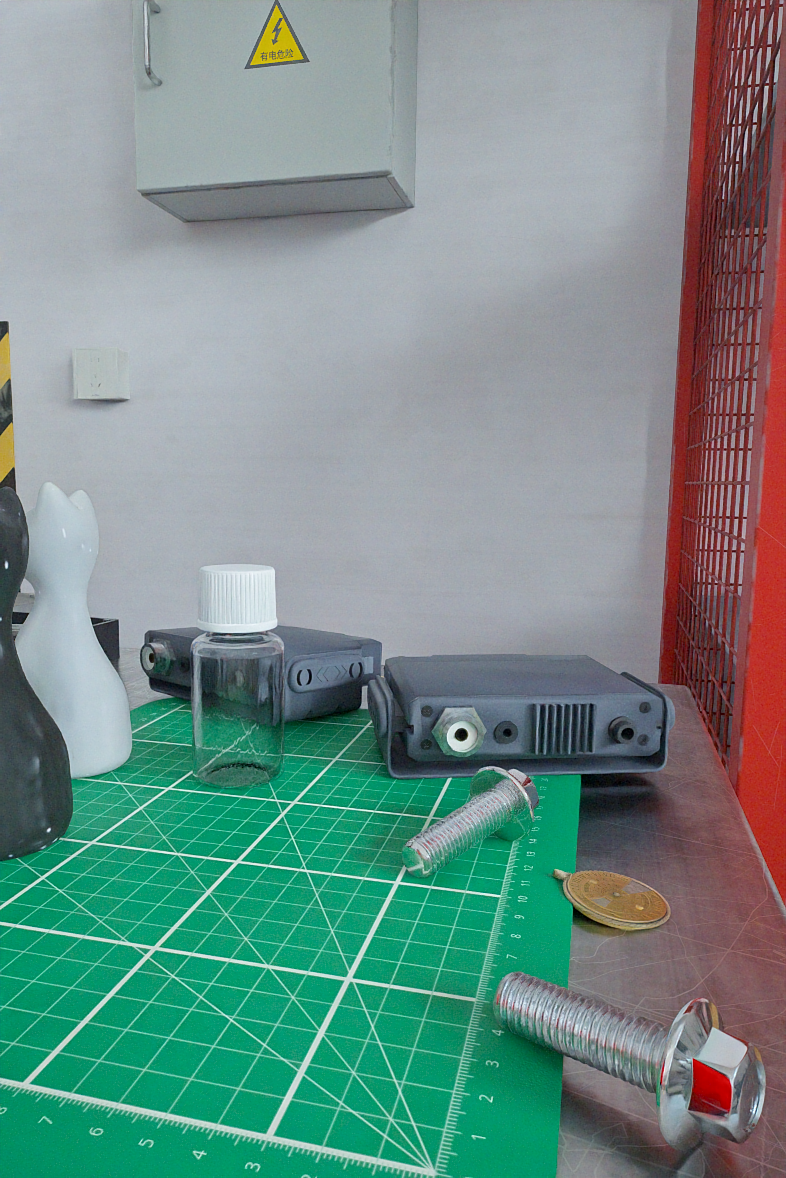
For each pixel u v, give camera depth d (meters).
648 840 0.285
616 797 0.324
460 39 1.290
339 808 0.302
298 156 1.216
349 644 0.429
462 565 1.393
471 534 1.383
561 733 0.324
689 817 0.305
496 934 0.219
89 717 0.324
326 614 1.462
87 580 0.332
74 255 1.492
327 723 0.407
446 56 1.298
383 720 0.328
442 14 1.292
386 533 1.418
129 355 1.490
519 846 0.272
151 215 1.447
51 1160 0.145
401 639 1.435
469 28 1.285
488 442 1.357
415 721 0.321
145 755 0.356
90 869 0.252
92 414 1.523
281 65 1.205
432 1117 0.156
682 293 1.219
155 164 1.269
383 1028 0.181
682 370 1.227
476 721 0.314
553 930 0.222
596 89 1.253
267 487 1.459
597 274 1.285
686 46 1.217
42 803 0.258
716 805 0.317
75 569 0.323
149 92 1.258
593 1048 0.162
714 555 0.908
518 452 1.348
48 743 0.262
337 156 1.202
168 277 1.454
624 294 1.280
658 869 0.264
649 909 0.235
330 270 1.384
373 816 0.295
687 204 1.206
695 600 1.066
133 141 1.438
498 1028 0.182
